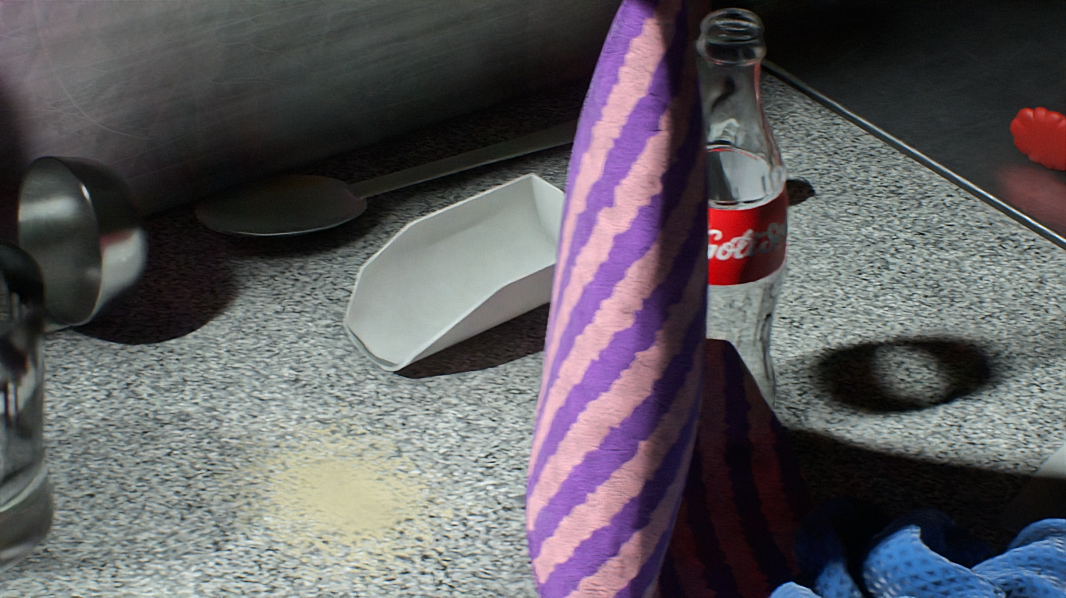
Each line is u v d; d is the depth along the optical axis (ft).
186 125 3.421
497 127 3.692
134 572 2.759
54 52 3.233
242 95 3.455
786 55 3.908
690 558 2.758
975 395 3.072
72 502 2.873
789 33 3.978
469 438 2.988
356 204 3.442
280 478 2.913
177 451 2.963
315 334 3.191
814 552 2.605
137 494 2.887
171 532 2.824
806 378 3.104
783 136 3.670
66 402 3.053
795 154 3.621
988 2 4.084
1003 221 3.451
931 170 3.614
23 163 3.287
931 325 3.214
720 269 2.818
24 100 3.240
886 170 3.579
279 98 3.497
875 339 3.184
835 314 3.237
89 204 3.254
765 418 2.866
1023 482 2.913
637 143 2.340
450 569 2.766
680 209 2.372
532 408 3.045
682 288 2.398
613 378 2.407
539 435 2.548
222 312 3.237
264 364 3.129
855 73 3.853
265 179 3.465
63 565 2.770
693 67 2.353
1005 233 3.422
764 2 4.081
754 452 2.853
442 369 3.120
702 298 2.434
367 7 3.515
